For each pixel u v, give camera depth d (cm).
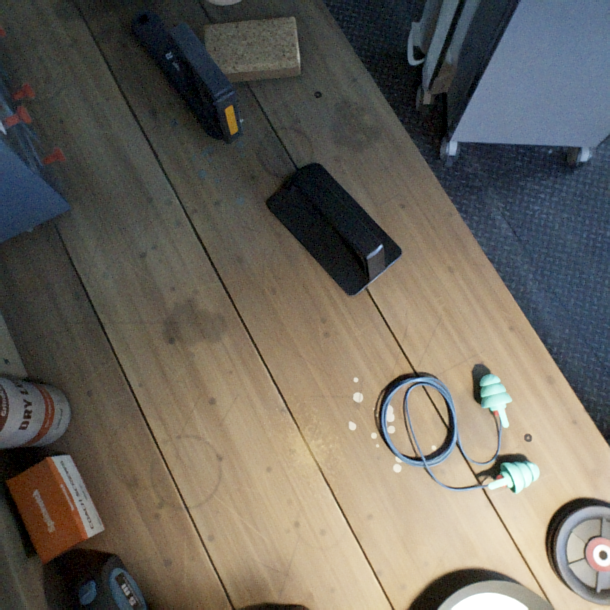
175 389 57.1
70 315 58.9
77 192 62.0
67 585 53.1
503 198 157.8
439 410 56.5
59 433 55.1
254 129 63.6
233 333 58.3
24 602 46.3
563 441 55.7
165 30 65.1
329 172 62.3
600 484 54.7
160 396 56.9
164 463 55.6
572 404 56.5
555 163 160.0
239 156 62.9
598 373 146.6
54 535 48.9
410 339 58.1
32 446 54.3
